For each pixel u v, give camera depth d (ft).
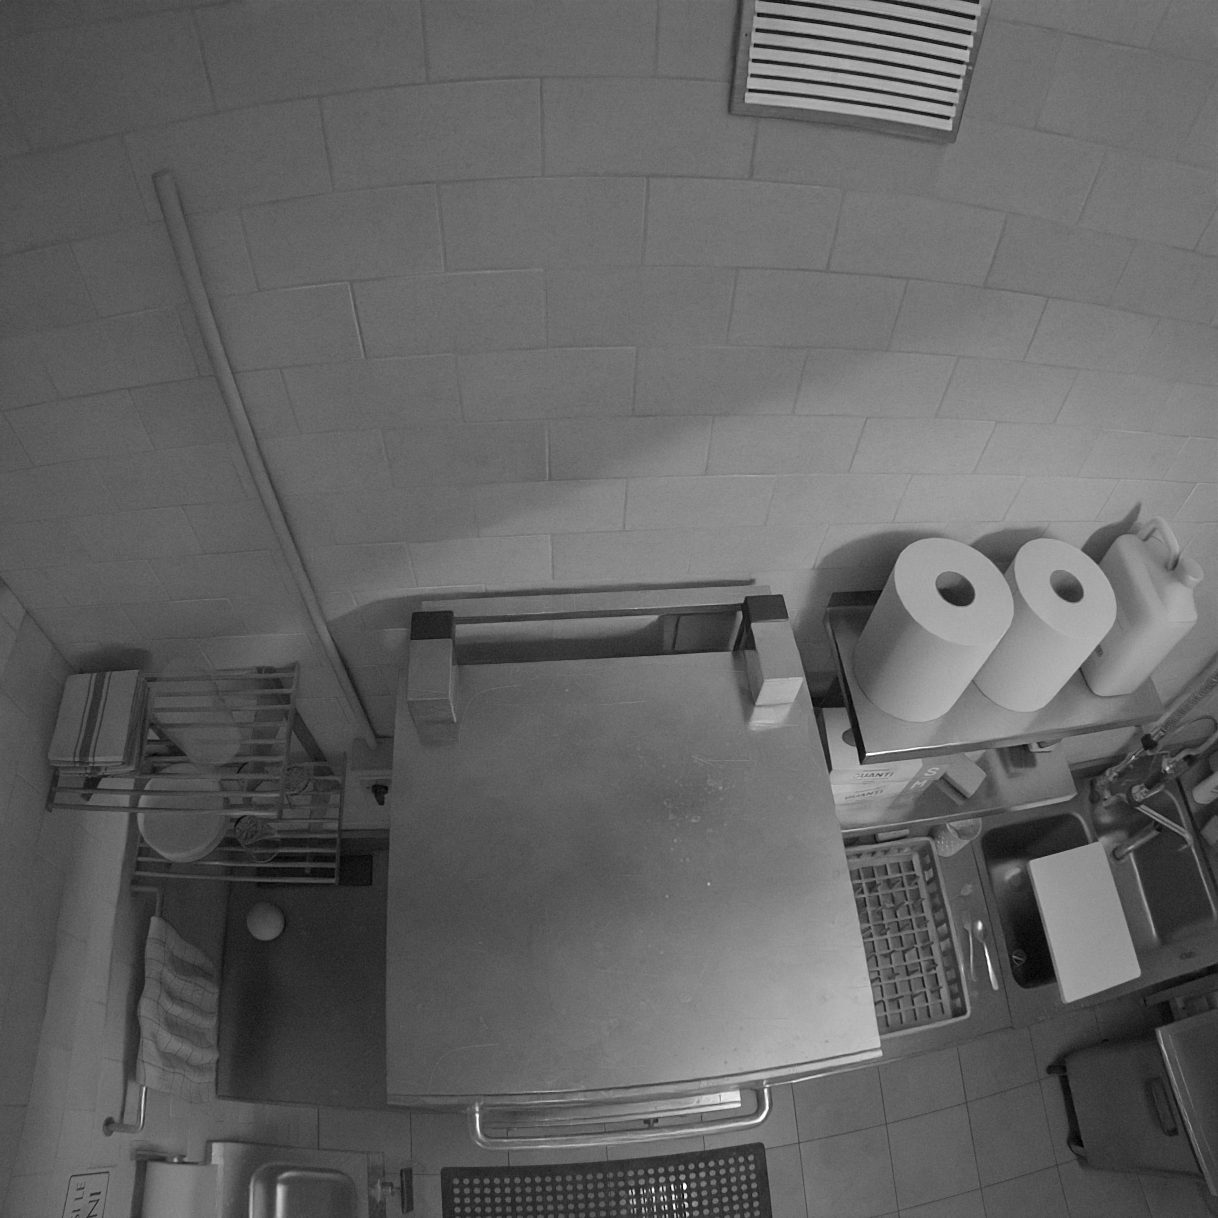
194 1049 4.441
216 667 4.231
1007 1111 7.379
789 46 1.868
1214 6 1.712
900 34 1.824
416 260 2.430
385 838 6.263
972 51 1.849
